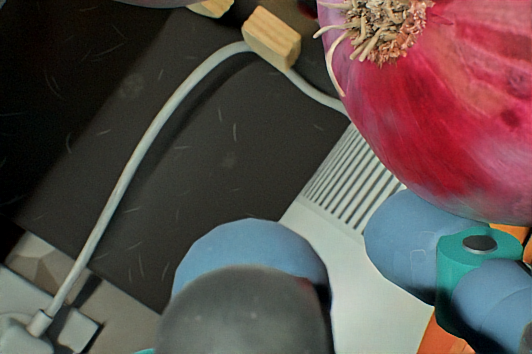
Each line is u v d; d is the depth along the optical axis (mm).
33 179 606
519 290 147
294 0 465
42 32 588
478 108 136
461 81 136
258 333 78
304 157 673
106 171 622
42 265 640
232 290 81
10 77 587
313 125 670
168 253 651
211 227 659
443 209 162
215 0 554
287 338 79
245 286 81
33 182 606
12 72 587
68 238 623
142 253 644
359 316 513
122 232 636
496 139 137
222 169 652
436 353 322
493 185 144
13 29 581
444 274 159
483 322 148
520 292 146
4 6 576
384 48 144
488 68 132
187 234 653
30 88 593
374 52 148
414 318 513
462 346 272
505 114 134
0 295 627
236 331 79
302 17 487
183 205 648
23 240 632
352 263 520
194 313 80
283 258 103
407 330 513
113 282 641
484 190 145
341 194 539
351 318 513
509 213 149
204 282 83
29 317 637
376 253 173
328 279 107
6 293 628
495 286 149
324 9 163
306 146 672
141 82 618
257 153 659
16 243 631
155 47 616
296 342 79
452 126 140
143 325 677
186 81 604
